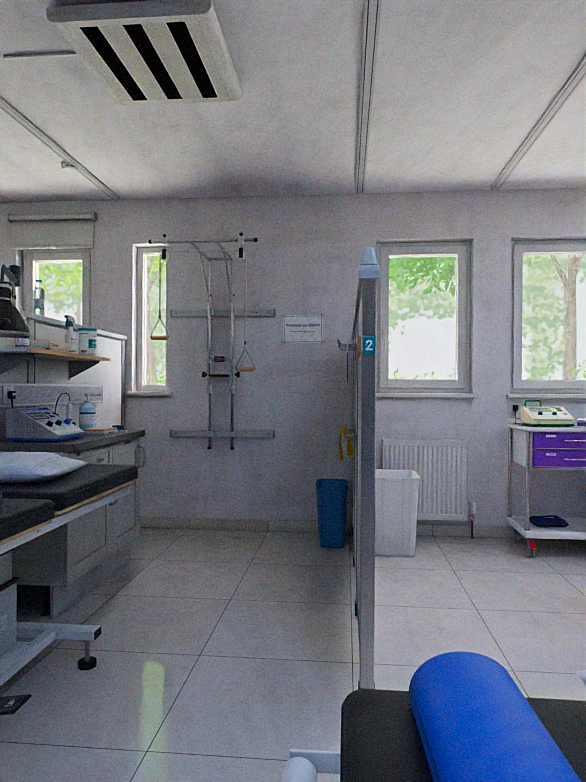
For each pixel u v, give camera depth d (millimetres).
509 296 4075
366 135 3186
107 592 2938
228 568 3342
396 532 3595
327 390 4197
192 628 2502
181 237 4293
